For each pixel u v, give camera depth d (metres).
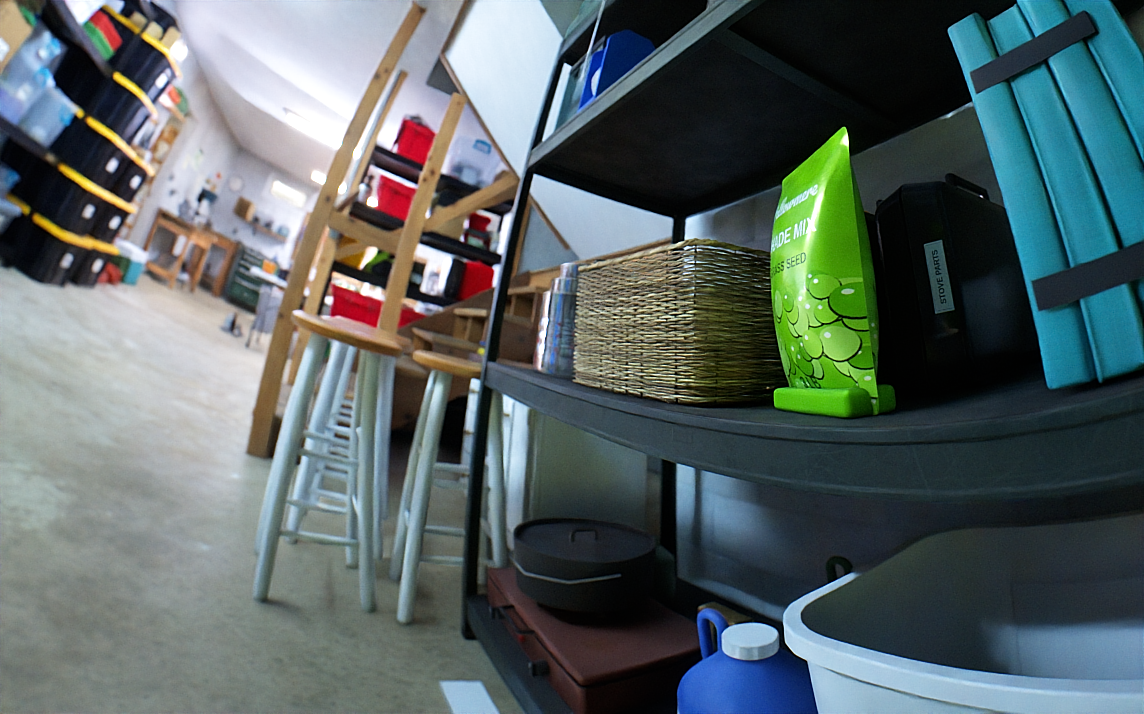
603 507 0.882
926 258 0.509
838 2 0.816
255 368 1.495
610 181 1.402
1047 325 0.261
